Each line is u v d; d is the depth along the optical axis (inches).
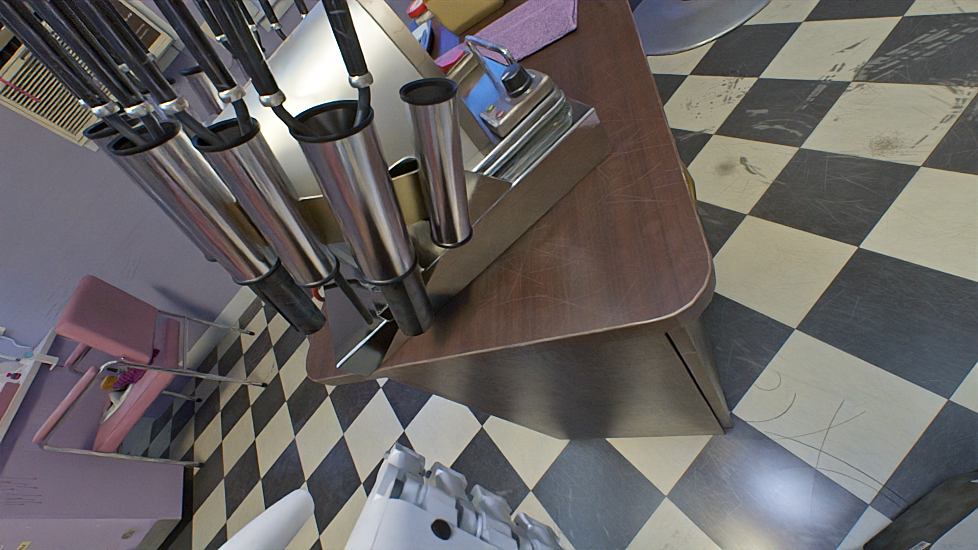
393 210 9.29
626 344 15.43
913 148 33.88
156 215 84.07
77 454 62.28
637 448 34.86
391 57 10.93
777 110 43.02
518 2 25.53
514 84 12.35
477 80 16.28
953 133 32.75
